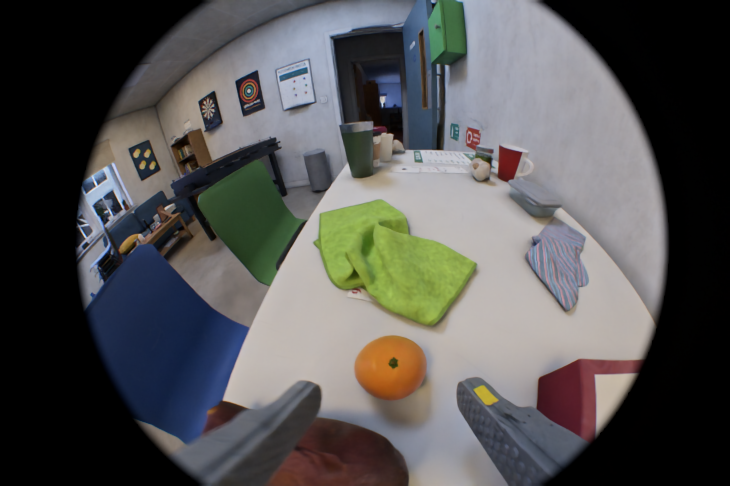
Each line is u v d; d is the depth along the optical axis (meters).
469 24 0.437
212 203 0.414
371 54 2.228
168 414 0.146
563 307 0.136
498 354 0.123
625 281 0.119
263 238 0.632
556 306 0.140
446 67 0.916
